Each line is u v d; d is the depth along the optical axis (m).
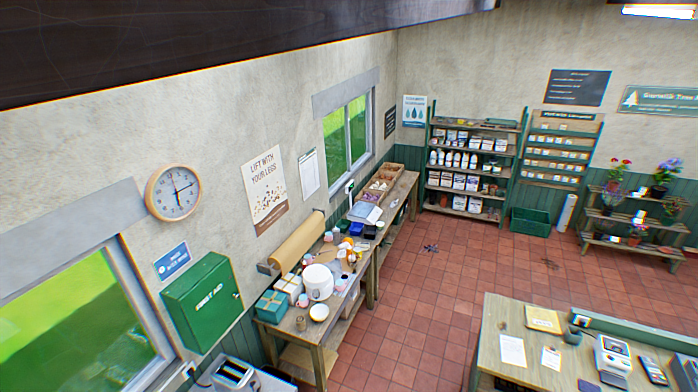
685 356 1.961
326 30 0.365
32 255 1.173
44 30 0.145
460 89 4.511
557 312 2.404
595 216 4.181
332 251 3.159
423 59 4.520
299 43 0.323
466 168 4.700
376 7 0.484
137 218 1.511
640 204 4.289
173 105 1.582
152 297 1.660
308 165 2.864
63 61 0.153
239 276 2.267
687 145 3.801
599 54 3.732
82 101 1.234
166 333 1.819
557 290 3.770
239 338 2.391
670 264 3.922
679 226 3.940
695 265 4.048
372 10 0.472
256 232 2.348
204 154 1.806
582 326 2.293
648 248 3.982
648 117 3.824
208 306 1.827
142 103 1.443
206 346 1.869
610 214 4.208
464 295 3.750
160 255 1.660
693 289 3.716
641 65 3.631
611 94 3.862
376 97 4.160
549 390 1.923
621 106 3.863
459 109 4.643
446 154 5.040
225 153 1.948
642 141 3.957
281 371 2.596
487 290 3.805
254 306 2.496
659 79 3.625
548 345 2.175
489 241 4.592
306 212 2.992
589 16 3.612
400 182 4.451
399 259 4.325
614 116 3.951
